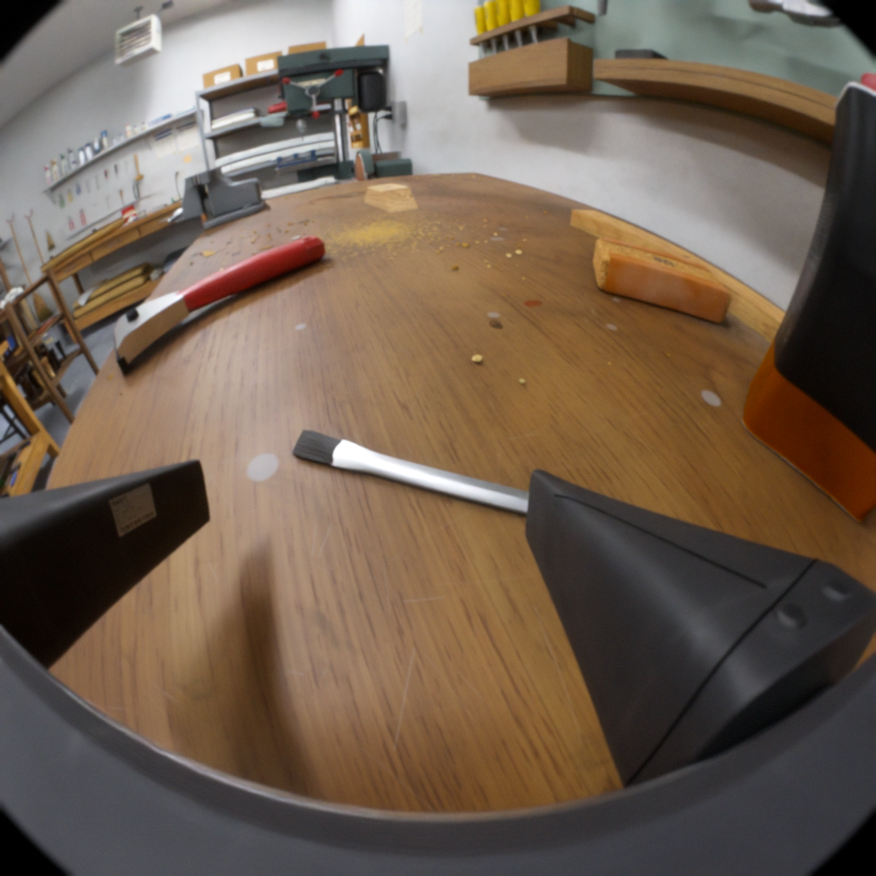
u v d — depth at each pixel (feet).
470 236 1.135
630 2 0.618
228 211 1.900
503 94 1.815
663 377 0.581
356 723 0.250
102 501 0.181
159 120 5.539
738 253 1.051
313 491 0.429
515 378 0.573
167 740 0.201
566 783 0.201
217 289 0.791
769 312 0.702
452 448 0.474
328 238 1.197
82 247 5.990
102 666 0.237
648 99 1.011
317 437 0.465
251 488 0.430
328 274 0.918
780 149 0.608
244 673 0.272
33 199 4.576
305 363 0.617
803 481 0.401
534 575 0.351
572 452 0.465
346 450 0.451
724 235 1.079
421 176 2.553
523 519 0.398
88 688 0.210
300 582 0.347
